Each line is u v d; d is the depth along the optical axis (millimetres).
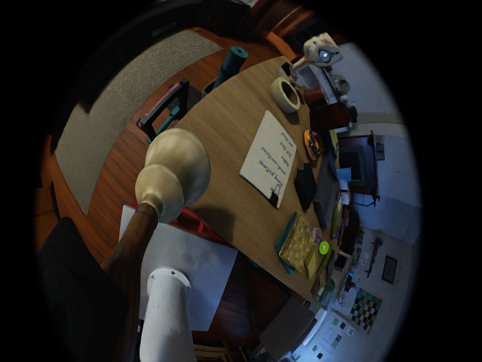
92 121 307
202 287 285
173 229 236
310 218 352
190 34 393
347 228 1741
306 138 263
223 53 653
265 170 238
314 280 489
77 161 313
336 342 991
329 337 1214
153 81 514
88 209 489
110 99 349
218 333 1258
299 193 291
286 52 909
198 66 630
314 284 494
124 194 659
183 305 187
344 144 870
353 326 849
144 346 80
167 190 69
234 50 235
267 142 229
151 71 458
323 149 351
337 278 1100
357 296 1123
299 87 201
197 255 266
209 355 1027
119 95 393
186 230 258
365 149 578
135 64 321
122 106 457
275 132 233
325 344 1185
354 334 714
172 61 504
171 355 83
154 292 181
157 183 65
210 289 295
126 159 615
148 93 538
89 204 489
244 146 217
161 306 150
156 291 182
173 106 658
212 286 296
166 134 85
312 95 229
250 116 209
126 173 638
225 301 1188
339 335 1033
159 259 232
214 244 278
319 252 444
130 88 428
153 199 62
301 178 264
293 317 1019
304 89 267
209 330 1190
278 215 281
